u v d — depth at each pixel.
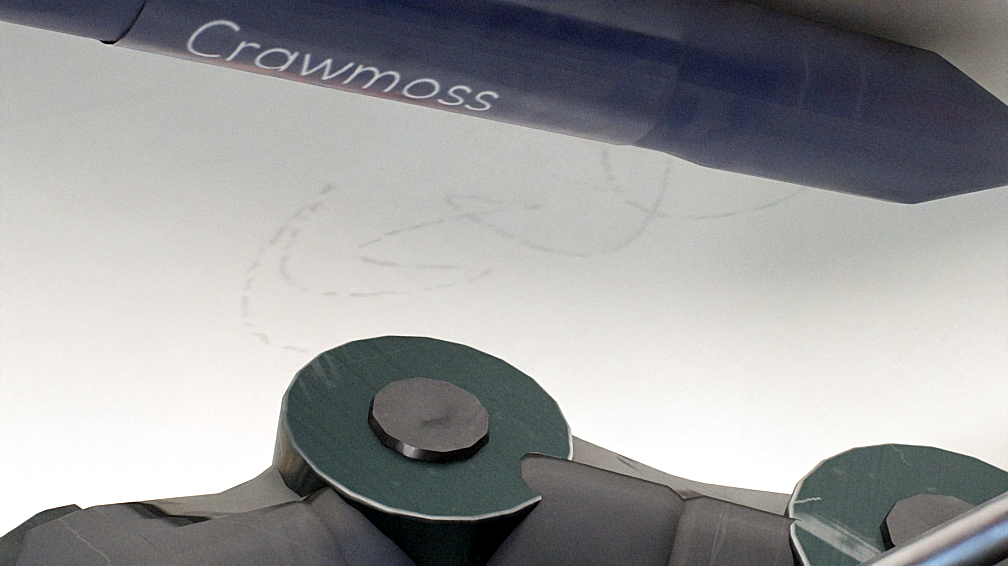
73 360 0.241
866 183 0.208
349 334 0.246
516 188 0.228
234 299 0.236
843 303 0.258
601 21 0.191
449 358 0.129
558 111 0.192
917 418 0.285
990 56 0.222
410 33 0.183
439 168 0.223
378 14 0.181
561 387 0.263
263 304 0.238
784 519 0.122
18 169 0.212
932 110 0.207
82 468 0.261
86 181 0.215
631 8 0.193
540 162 0.225
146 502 0.119
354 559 0.118
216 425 0.258
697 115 0.197
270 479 0.123
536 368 0.259
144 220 0.222
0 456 0.256
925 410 0.284
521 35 0.187
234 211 0.223
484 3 0.185
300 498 0.122
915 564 0.091
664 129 0.197
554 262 0.240
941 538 0.092
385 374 0.127
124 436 0.257
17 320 0.233
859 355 0.269
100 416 0.252
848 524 0.123
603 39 0.191
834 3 0.210
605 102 0.193
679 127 0.197
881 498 0.125
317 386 0.125
